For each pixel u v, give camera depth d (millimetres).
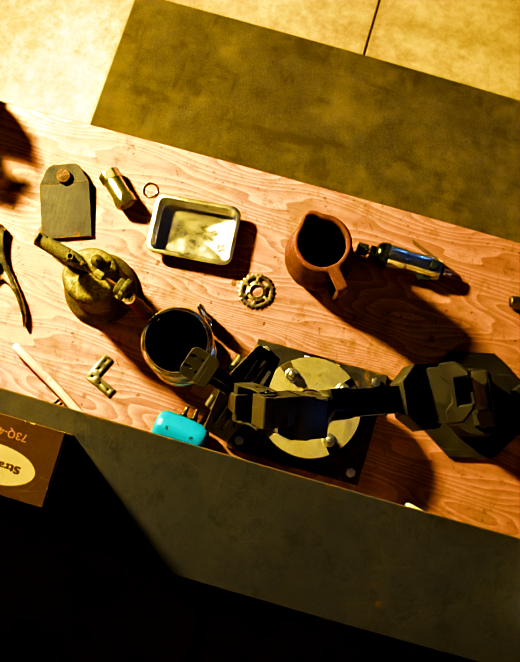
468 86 3032
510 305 2045
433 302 2065
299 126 3018
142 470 1254
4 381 2051
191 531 1243
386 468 2017
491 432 1943
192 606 2822
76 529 1245
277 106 3028
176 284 2076
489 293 2066
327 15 3076
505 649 1217
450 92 3030
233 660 2799
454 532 1239
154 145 2120
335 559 1236
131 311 2069
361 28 3069
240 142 3013
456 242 2083
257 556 1238
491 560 1234
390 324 2059
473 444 2012
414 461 2018
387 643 2801
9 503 1250
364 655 2797
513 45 3056
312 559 1236
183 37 3065
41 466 1197
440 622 1223
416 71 3041
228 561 1237
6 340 2063
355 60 3048
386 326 2059
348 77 3040
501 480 2011
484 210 2975
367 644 2802
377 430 2028
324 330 2059
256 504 1247
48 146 2123
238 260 2082
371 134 3013
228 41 3061
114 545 1241
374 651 2798
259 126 3020
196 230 2089
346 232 1908
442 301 2065
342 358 2050
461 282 2070
